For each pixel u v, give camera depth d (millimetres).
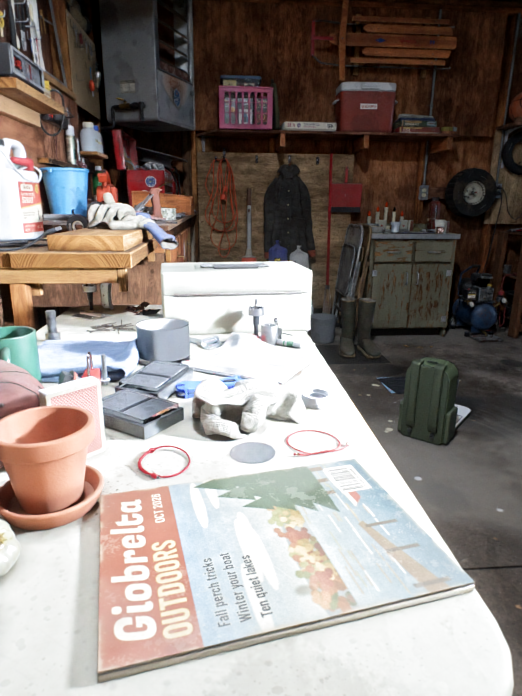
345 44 3537
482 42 3780
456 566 396
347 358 3404
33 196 1573
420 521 464
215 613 349
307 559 403
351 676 312
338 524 447
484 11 3730
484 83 3863
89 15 3072
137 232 1422
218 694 300
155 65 3015
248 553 409
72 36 2644
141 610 351
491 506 1766
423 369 2164
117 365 804
